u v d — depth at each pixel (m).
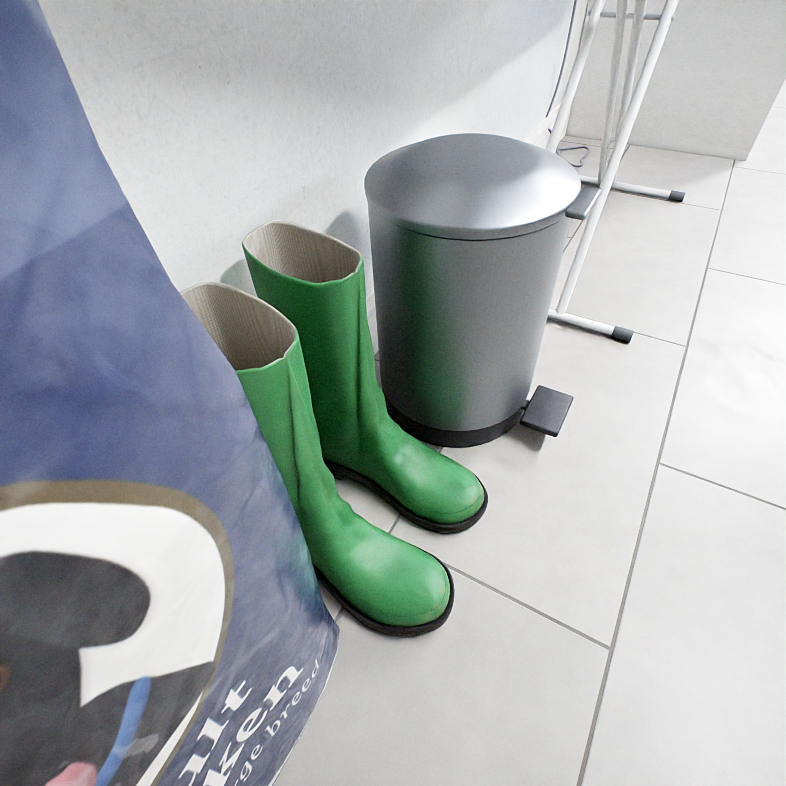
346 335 0.534
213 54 0.453
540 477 0.737
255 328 0.486
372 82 0.673
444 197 0.521
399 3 0.666
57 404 0.187
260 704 0.415
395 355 0.693
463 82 0.910
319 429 0.670
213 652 0.309
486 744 0.515
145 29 0.394
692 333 0.951
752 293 1.031
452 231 0.509
